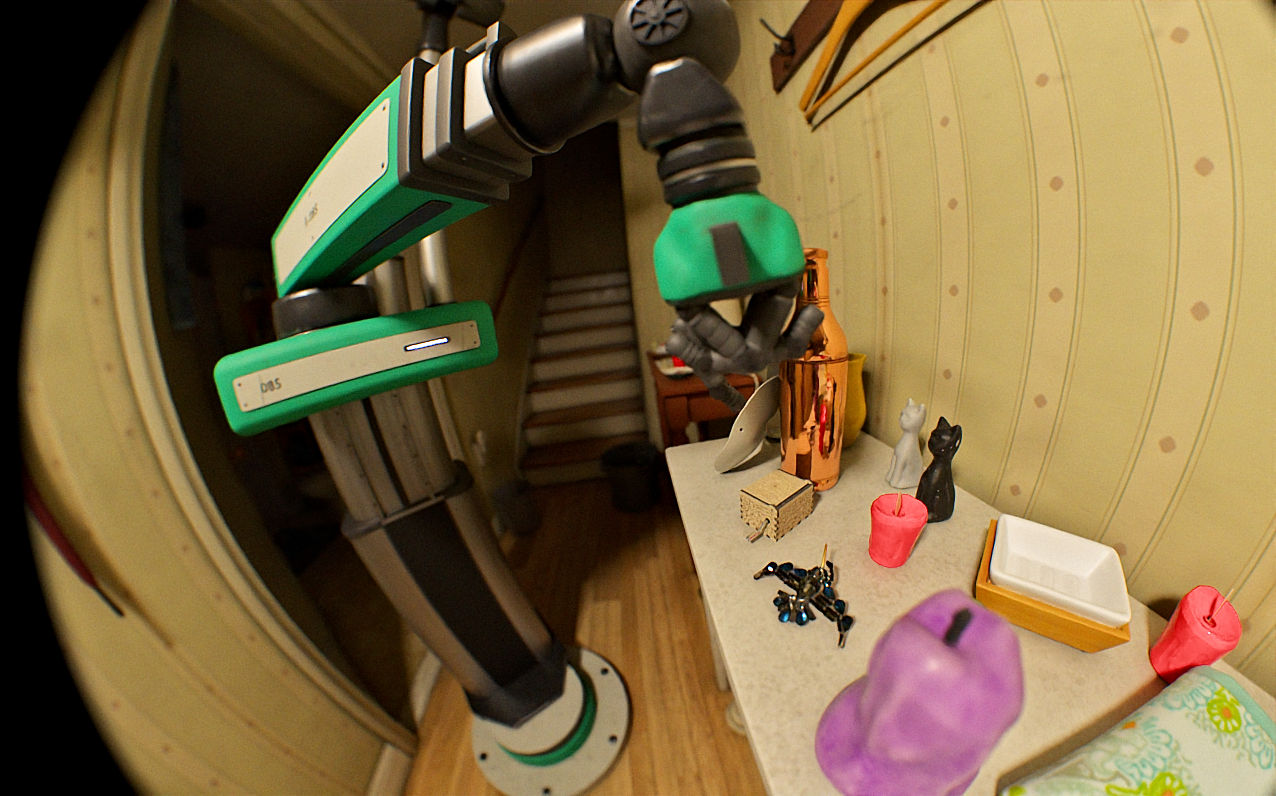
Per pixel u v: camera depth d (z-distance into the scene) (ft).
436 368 1.039
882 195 1.306
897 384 1.503
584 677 2.436
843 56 1.169
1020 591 0.501
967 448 1.121
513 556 4.280
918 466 1.146
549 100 0.403
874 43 0.958
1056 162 0.536
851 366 1.421
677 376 3.302
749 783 1.601
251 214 2.406
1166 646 0.231
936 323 1.197
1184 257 0.289
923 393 1.338
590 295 9.843
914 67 0.846
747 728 0.482
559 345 8.574
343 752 0.842
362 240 0.592
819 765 0.360
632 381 7.794
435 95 0.373
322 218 0.497
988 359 0.977
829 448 1.171
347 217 0.480
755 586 0.830
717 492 1.316
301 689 0.821
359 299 0.848
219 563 0.603
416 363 0.971
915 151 1.035
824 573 0.761
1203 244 0.235
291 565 3.072
